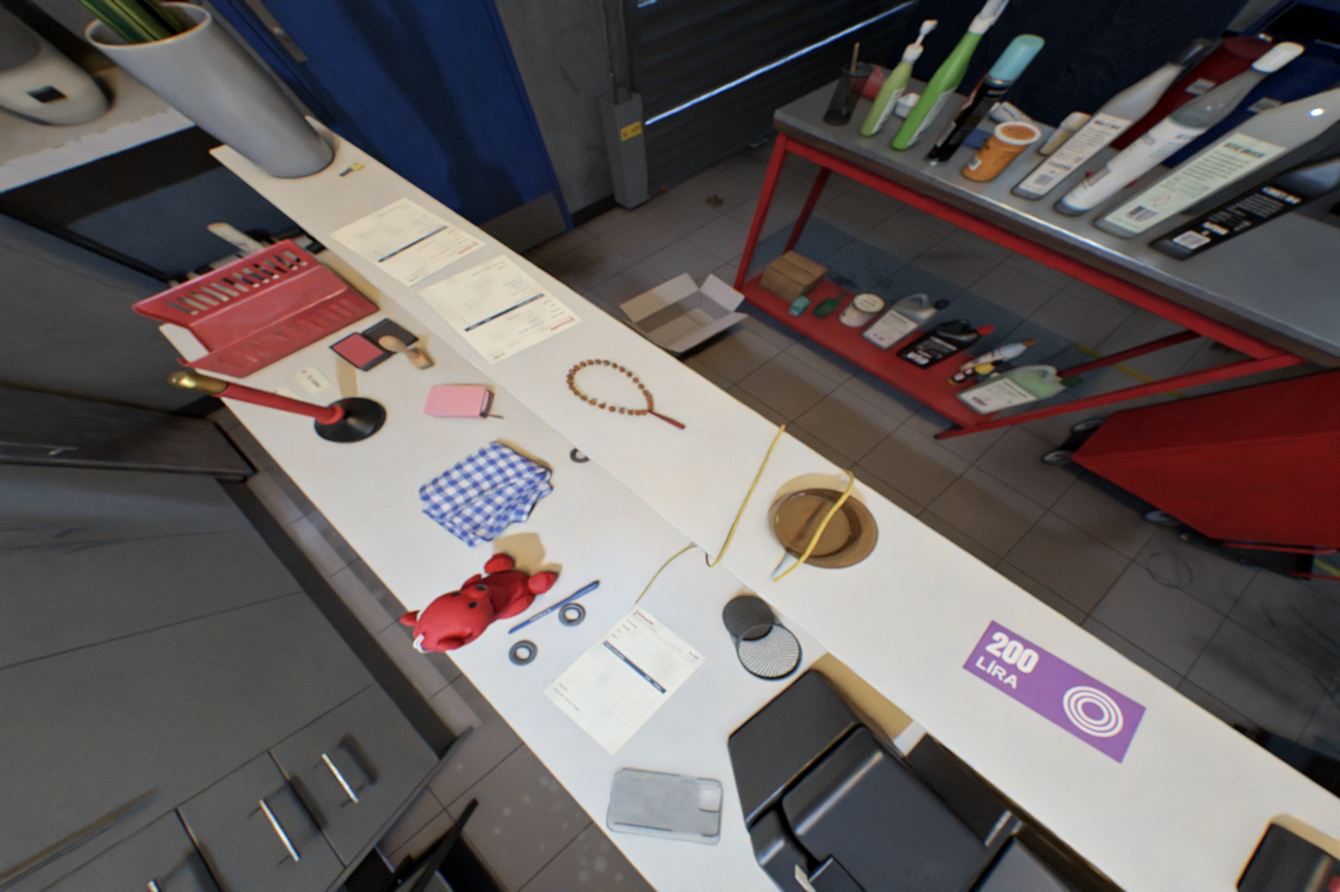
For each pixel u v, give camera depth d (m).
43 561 0.765
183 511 1.075
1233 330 0.636
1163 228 0.665
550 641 0.407
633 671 0.394
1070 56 1.607
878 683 0.242
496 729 1.104
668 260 1.821
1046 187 0.666
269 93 0.374
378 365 0.547
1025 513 1.332
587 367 0.337
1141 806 0.217
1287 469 0.857
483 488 0.457
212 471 1.260
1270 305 0.597
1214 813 0.216
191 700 0.735
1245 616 1.199
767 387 1.542
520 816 1.028
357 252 0.395
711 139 1.931
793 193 1.999
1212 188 0.547
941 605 0.259
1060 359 1.579
